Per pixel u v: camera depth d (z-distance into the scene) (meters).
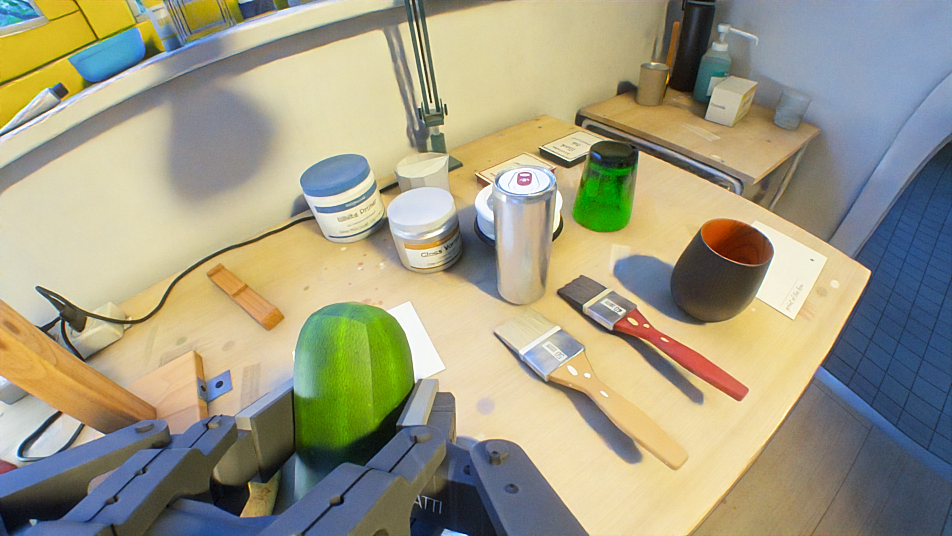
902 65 0.461
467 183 0.572
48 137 0.307
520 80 0.670
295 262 0.492
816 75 0.599
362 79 0.518
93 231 0.427
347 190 0.446
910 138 0.489
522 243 0.310
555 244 0.444
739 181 0.557
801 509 0.730
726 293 0.284
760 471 0.823
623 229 0.447
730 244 0.320
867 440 0.788
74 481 0.059
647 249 0.417
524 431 0.291
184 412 0.324
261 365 0.375
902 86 0.473
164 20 0.344
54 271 0.419
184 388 0.344
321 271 0.470
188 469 0.062
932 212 1.362
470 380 0.331
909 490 0.674
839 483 0.740
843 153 0.628
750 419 0.264
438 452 0.075
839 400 0.890
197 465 0.066
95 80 0.356
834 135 0.628
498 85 0.652
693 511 0.228
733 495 0.801
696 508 0.229
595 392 0.279
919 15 0.425
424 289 0.421
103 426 0.274
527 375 0.326
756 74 0.719
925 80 0.447
